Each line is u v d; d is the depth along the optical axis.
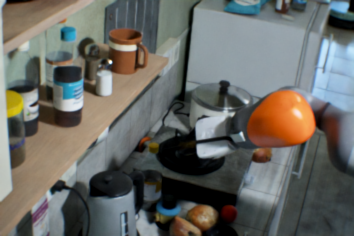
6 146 0.704
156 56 1.509
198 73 2.452
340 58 5.241
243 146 1.353
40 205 1.315
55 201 1.518
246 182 1.888
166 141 1.957
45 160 1.043
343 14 5.896
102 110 1.228
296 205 3.195
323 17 2.389
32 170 1.012
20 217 0.912
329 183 3.415
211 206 1.736
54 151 1.072
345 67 5.059
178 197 1.855
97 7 1.506
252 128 1.300
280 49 2.280
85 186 1.704
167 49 2.096
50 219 1.513
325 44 5.528
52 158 1.051
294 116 1.228
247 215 1.802
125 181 1.530
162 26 2.085
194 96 2.166
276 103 1.258
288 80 2.329
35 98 1.076
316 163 3.601
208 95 2.137
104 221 1.507
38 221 1.320
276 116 1.243
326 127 1.297
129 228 1.550
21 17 0.841
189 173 1.819
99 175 1.544
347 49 5.474
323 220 3.092
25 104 1.063
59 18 0.881
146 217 1.751
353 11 5.927
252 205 1.850
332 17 6.009
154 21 1.966
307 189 3.341
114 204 1.488
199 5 2.346
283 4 2.325
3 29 0.794
